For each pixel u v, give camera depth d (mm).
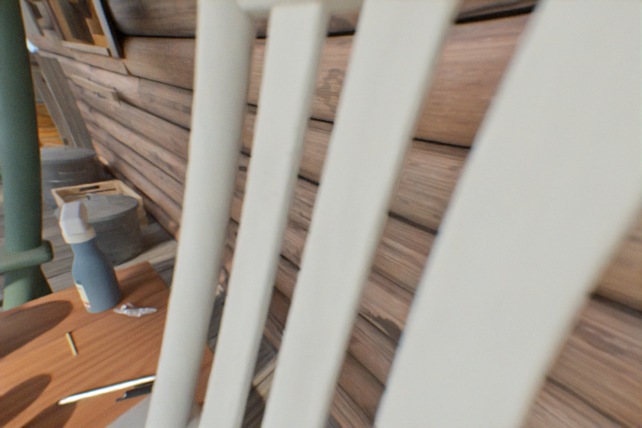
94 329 494
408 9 116
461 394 111
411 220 492
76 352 459
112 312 525
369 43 127
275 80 169
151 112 1334
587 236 86
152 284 589
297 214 701
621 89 82
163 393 262
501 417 103
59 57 2290
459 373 110
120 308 533
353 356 739
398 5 118
